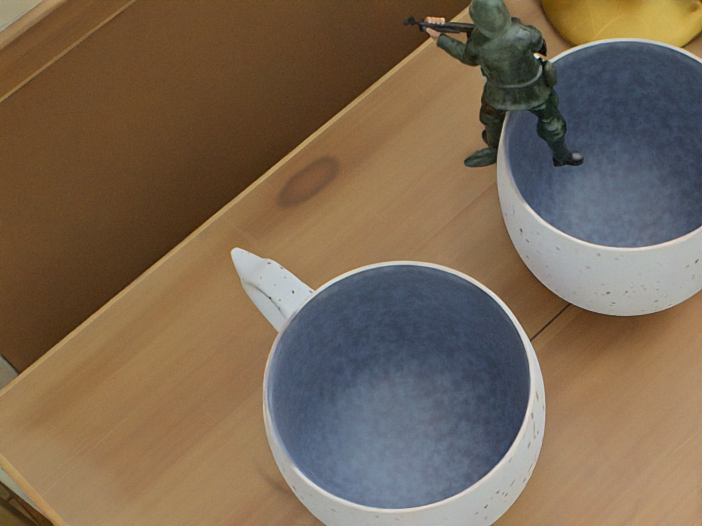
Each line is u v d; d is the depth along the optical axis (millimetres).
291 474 422
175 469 497
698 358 518
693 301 526
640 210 529
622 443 505
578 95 503
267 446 501
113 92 501
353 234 533
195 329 517
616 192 531
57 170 507
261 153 603
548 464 501
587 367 515
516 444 422
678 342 520
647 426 507
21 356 571
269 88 574
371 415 493
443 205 539
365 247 531
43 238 528
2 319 544
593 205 529
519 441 423
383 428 493
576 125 516
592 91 504
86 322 518
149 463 498
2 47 434
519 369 468
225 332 517
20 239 518
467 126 552
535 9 573
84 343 514
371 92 557
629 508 496
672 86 498
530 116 492
